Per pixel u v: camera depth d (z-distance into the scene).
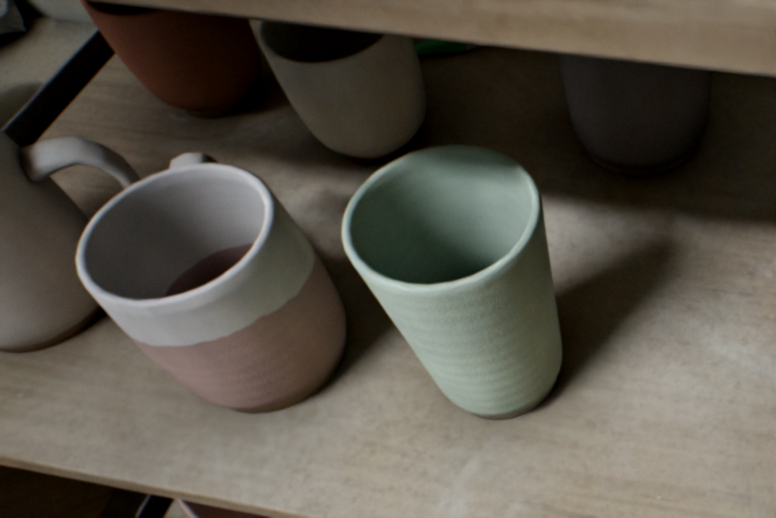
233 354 0.347
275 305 0.347
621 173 0.478
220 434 0.391
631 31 0.118
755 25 0.113
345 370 0.410
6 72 0.756
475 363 0.336
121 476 0.380
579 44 0.121
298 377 0.380
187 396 0.403
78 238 0.407
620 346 0.414
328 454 0.384
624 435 0.386
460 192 0.345
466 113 0.513
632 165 0.465
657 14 0.114
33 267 0.385
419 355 0.346
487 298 0.301
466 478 0.376
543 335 0.352
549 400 0.398
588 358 0.411
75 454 0.387
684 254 0.446
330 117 0.442
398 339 0.420
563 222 0.461
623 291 0.433
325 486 0.375
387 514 0.367
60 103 0.536
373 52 0.421
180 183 0.361
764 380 0.401
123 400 0.403
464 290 0.292
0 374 0.413
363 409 0.397
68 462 0.385
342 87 0.426
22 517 0.756
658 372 0.405
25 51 0.773
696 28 0.115
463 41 0.126
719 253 0.446
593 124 0.447
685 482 0.373
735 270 0.440
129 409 0.400
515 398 0.371
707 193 0.471
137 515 0.660
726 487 0.371
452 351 0.326
